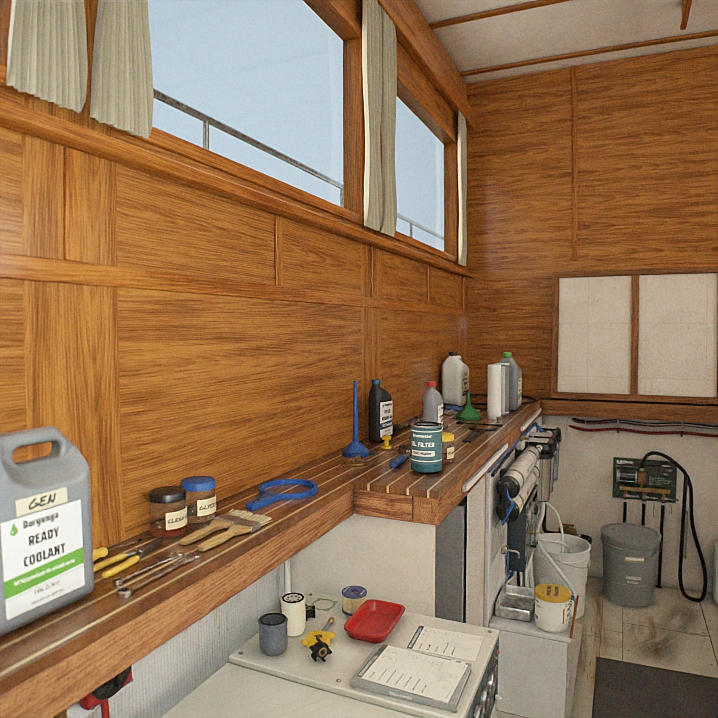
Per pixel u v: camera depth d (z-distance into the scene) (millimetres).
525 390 3519
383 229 2219
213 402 1368
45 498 793
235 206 1434
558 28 2889
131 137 1120
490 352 3599
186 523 1162
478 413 2634
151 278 1168
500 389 2625
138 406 1151
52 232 964
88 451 1040
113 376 1092
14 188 898
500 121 3509
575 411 3270
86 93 1018
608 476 3338
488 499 2070
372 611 1473
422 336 2813
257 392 1535
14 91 886
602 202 3289
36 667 693
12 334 901
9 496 745
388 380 2407
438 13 2762
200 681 1327
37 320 942
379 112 2161
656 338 3109
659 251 3175
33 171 928
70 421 1004
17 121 855
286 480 1537
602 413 3209
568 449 3427
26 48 869
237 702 1126
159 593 892
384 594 1557
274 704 1120
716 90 3016
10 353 899
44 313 954
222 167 1365
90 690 768
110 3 1014
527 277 3485
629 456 3286
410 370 2659
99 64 1004
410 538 1519
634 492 3276
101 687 984
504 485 2067
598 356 3233
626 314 3174
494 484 2136
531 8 2682
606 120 3257
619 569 3012
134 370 1140
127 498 1126
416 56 2601
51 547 802
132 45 1071
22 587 760
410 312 2648
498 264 3555
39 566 784
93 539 1050
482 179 3572
